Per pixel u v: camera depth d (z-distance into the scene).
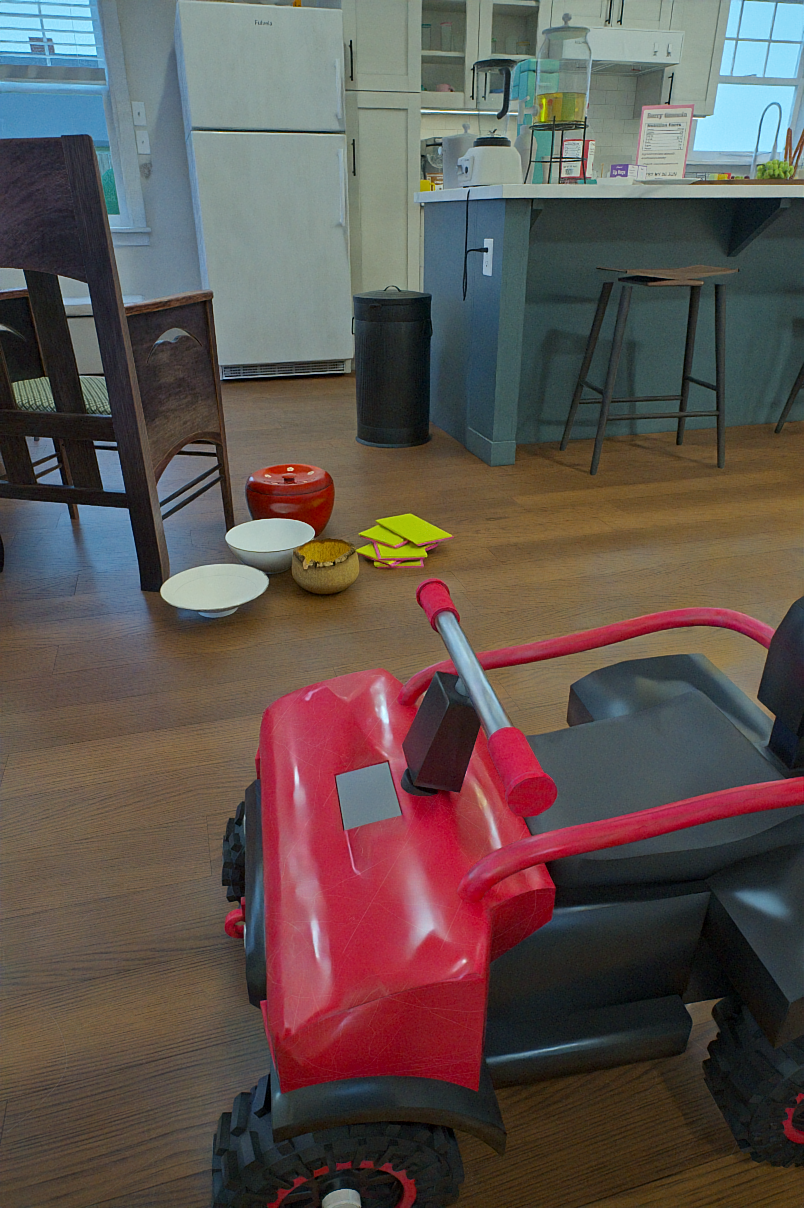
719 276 3.031
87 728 1.400
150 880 1.079
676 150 3.016
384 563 2.021
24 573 2.011
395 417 3.025
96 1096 0.815
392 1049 0.561
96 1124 0.790
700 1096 0.811
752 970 0.635
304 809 0.717
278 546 2.093
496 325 2.642
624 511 2.405
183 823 1.179
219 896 1.053
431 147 4.382
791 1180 0.741
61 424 1.766
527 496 2.539
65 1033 0.878
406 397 2.999
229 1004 0.908
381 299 2.832
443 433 3.277
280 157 3.821
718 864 0.694
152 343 1.750
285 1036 0.537
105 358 1.662
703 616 0.844
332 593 1.871
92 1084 0.826
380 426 3.050
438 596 0.776
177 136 4.347
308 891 0.632
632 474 2.746
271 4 3.808
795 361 3.296
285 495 2.095
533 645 0.833
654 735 0.820
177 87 4.249
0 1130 0.785
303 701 0.868
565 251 2.823
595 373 3.068
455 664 0.685
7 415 1.788
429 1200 0.642
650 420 3.229
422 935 0.570
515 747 0.558
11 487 1.892
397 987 0.537
